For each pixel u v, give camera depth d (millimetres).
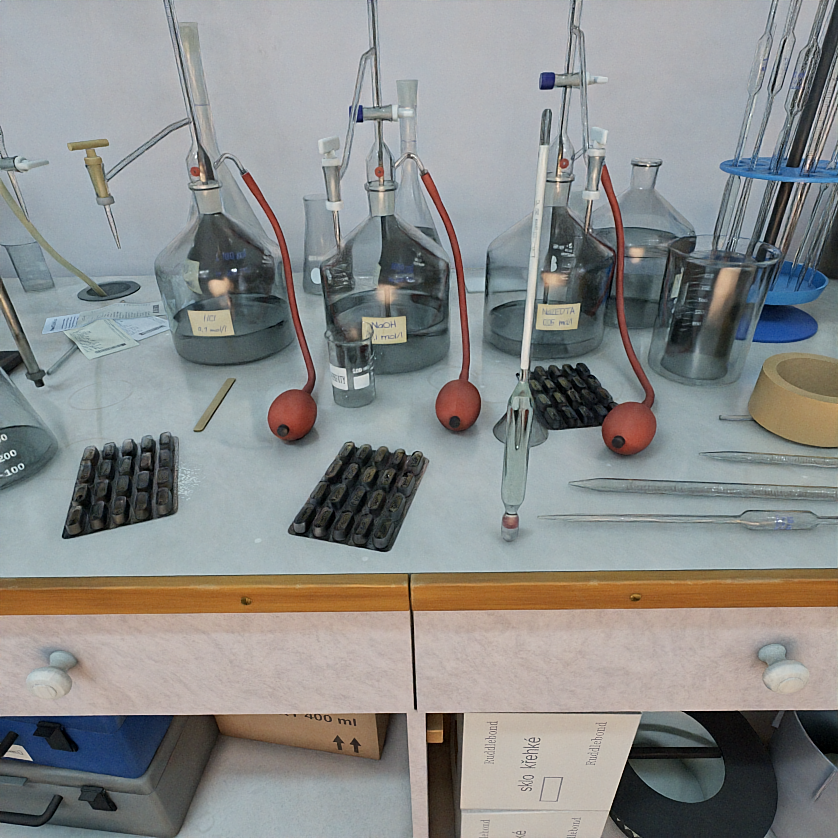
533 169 966
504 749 650
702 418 594
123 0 844
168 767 869
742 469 520
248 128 935
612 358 715
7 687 517
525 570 423
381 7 847
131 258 1051
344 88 904
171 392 665
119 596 421
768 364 575
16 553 449
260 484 516
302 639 479
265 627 470
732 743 881
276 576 423
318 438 577
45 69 891
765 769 849
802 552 432
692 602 422
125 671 504
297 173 971
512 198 991
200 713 538
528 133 937
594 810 723
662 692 517
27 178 977
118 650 488
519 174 971
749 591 416
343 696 523
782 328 756
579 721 617
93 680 511
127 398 655
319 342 774
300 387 668
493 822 739
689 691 516
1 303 603
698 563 425
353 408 625
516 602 423
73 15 854
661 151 950
